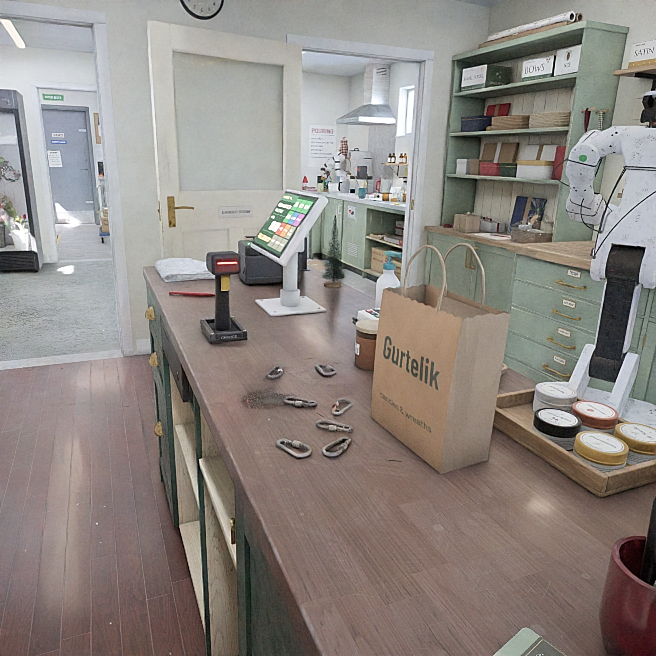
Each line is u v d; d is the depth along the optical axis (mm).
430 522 626
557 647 468
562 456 731
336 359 1130
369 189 7016
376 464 743
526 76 3379
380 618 493
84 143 9991
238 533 784
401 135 6348
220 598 1404
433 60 3934
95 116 9785
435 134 4110
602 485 676
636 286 2013
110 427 2706
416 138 4093
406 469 733
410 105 6387
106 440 2582
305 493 674
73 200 10187
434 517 635
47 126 9691
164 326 1500
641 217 1945
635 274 1969
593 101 3048
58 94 9483
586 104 3035
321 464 739
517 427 809
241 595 807
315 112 7438
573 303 2639
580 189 2176
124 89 3225
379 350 831
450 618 495
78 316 4526
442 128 4119
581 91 2996
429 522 626
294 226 1356
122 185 3369
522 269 2941
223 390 965
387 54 3776
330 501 660
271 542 588
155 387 2085
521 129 3401
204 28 3298
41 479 2261
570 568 561
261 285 1766
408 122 6439
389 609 503
